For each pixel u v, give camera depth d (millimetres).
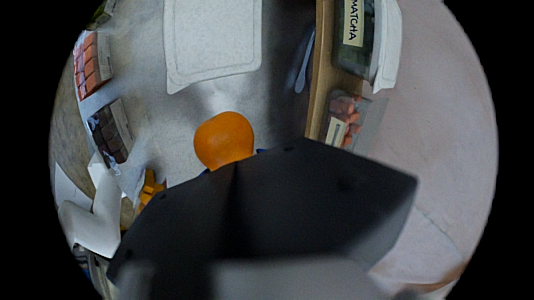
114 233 105
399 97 271
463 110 92
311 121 241
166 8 81
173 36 119
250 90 263
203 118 236
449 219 152
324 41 157
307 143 84
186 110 208
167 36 113
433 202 229
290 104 344
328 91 221
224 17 143
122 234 698
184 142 235
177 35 122
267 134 353
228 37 169
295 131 412
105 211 111
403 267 319
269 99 301
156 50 122
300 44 260
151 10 71
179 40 129
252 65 222
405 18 131
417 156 267
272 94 298
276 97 308
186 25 120
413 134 264
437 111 176
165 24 99
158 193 78
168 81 155
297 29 232
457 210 122
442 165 188
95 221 72
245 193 52
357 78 258
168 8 83
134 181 190
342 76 223
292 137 419
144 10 62
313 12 219
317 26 146
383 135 362
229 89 237
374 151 417
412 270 259
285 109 344
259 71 250
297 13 206
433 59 131
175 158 237
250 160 86
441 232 177
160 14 87
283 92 312
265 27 199
